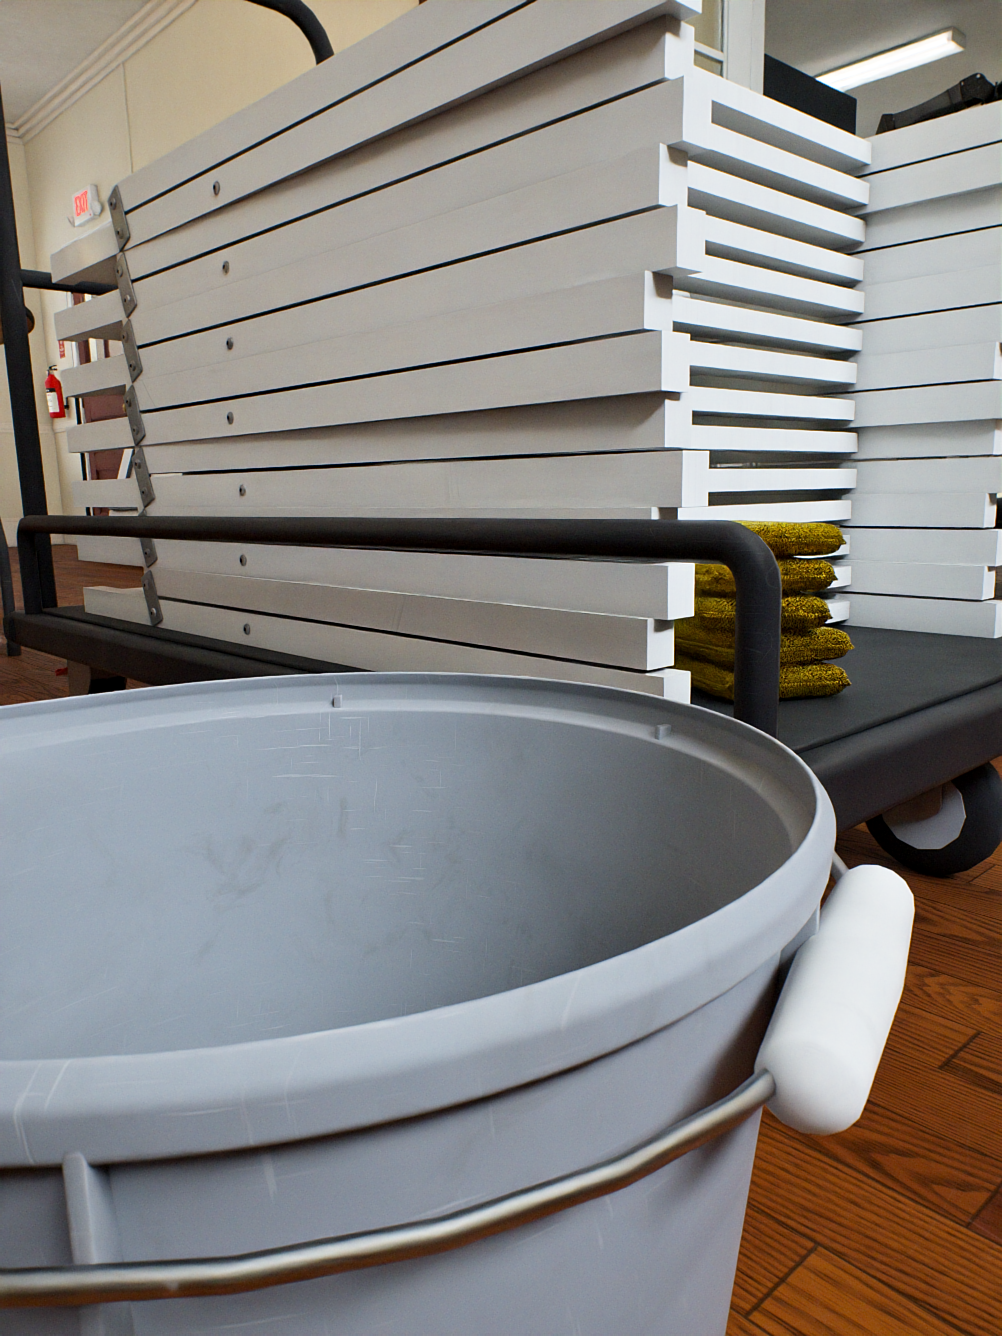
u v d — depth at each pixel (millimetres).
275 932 390
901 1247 439
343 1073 127
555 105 522
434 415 629
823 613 562
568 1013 140
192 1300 139
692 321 685
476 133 567
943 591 817
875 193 813
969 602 802
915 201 790
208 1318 140
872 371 835
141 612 1005
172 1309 139
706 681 588
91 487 1055
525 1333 162
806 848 192
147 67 5785
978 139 750
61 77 6442
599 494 538
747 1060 194
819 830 203
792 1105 159
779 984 203
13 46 5993
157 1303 139
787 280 756
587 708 361
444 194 594
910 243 815
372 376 682
